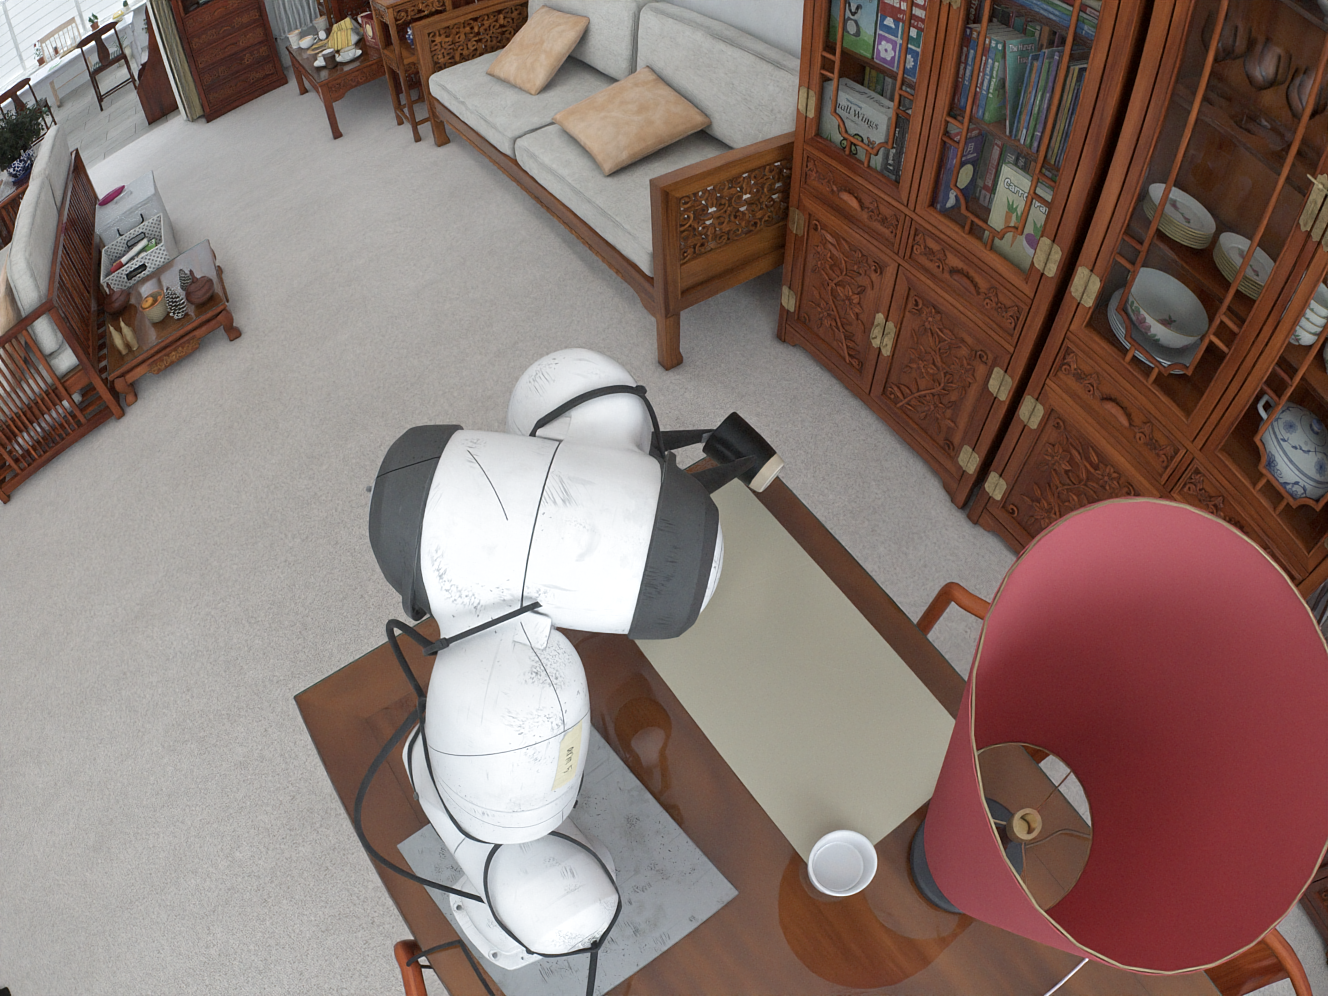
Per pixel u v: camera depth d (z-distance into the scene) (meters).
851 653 1.099
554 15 2.866
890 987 0.825
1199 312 1.424
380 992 1.481
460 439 0.449
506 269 2.909
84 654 1.985
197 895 1.581
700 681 1.085
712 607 1.151
